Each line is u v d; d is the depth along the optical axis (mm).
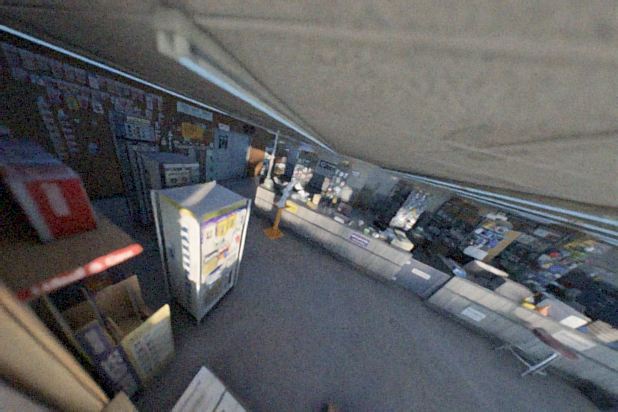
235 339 1617
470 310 2649
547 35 187
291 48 383
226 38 439
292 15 283
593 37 174
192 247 1153
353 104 604
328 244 3463
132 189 2245
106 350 742
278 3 267
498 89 297
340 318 2179
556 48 193
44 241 516
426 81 339
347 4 229
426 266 2777
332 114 842
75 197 538
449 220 4947
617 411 2004
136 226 2581
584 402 2129
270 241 3291
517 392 1983
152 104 3007
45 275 439
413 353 2039
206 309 1625
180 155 1996
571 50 190
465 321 2733
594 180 576
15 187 431
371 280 3120
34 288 398
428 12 204
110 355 773
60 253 502
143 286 1808
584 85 236
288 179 8488
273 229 3512
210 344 1523
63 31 974
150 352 1038
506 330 2516
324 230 3379
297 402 1350
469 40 218
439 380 1840
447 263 2915
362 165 6704
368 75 386
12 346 346
